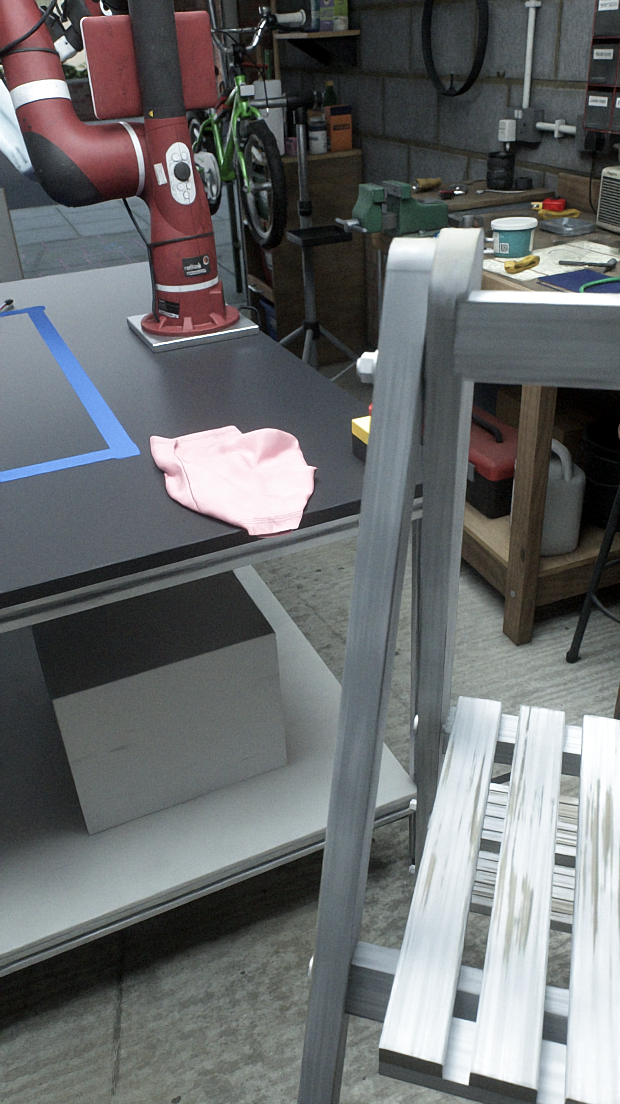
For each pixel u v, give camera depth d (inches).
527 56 99.25
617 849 32.01
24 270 241.95
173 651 55.33
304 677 71.14
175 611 59.13
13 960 51.71
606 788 34.53
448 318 22.45
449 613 33.14
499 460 91.18
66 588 41.13
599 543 88.29
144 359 67.10
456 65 114.57
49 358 68.52
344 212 149.70
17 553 42.77
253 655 56.70
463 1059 26.64
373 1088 52.26
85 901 53.83
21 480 49.83
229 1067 53.75
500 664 85.51
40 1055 54.99
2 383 64.09
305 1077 30.72
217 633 56.73
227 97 116.54
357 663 26.36
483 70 109.30
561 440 93.98
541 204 97.04
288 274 151.30
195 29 63.93
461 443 26.68
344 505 45.56
